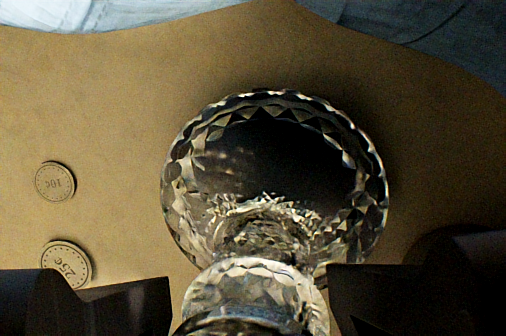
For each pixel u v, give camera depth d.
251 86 0.195
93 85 0.215
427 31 0.157
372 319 0.099
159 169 0.216
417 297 0.077
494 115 0.171
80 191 0.231
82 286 0.242
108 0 0.159
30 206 0.241
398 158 0.185
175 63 0.202
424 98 0.177
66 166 0.230
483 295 0.059
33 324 0.075
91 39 0.210
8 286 0.078
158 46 0.203
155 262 0.228
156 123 0.211
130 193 0.223
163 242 0.225
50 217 0.239
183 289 0.228
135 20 0.161
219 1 0.152
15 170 0.238
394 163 0.186
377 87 0.181
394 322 0.088
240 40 0.192
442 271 0.069
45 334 0.078
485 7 0.148
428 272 0.073
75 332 0.087
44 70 0.220
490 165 0.175
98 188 0.227
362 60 0.181
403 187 0.187
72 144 0.226
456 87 0.173
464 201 0.181
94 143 0.222
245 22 0.190
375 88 0.182
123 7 0.158
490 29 0.149
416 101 0.178
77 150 0.226
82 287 0.242
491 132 0.173
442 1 0.152
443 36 0.155
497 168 0.175
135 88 0.210
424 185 0.185
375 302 0.097
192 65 0.200
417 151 0.182
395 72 0.178
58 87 0.221
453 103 0.174
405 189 0.187
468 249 0.063
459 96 0.173
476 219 0.182
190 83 0.202
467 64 0.156
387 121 0.183
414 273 0.088
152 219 0.223
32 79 0.223
